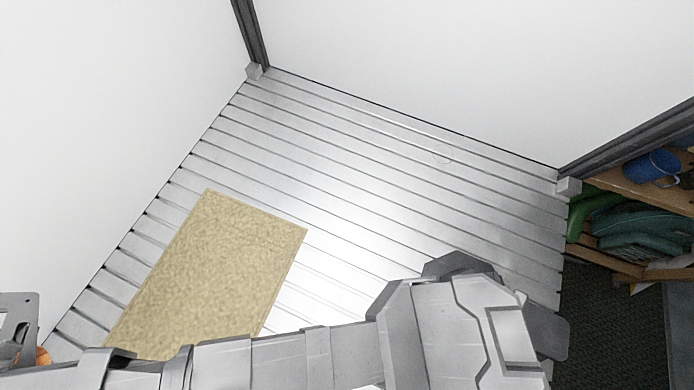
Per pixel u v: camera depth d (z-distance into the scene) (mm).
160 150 601
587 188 1111
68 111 407
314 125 733
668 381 1209
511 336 196
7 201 380
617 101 488
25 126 367
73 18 369
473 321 199
